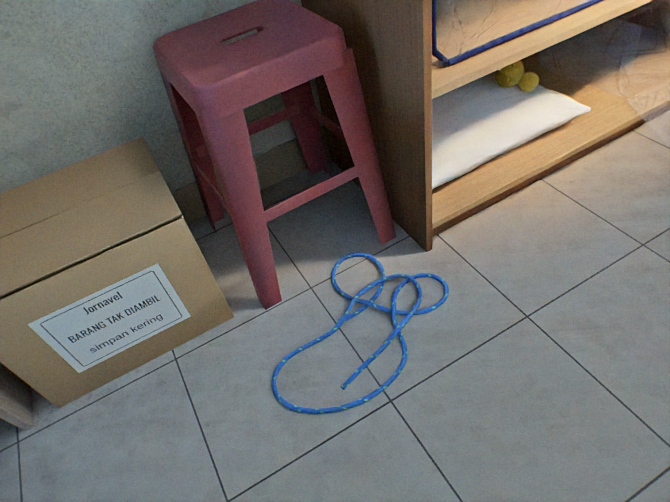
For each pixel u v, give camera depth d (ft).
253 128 3.553
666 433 2.348
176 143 3.548
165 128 3.441
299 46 2.434
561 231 3.327
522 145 3.636
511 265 3.190
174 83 2.638
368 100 3.107
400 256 3.389
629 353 2.654
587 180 3.633
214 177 3.657
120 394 2.957
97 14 2.838
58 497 2.577
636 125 3.946
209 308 3.071
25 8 2.659
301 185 4.106
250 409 2.761
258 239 2.902
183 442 2.685
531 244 3.288
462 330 2.909
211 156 2.630
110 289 2.618
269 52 2.438
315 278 3.367
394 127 2.960
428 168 2.865
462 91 3.696
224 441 2.653
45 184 2.948
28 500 2.590
